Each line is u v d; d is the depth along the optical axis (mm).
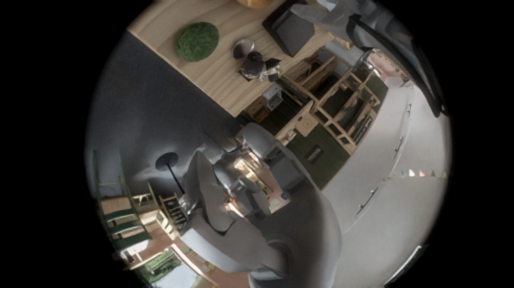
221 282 1182
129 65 247
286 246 56
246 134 114
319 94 1880
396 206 1555
